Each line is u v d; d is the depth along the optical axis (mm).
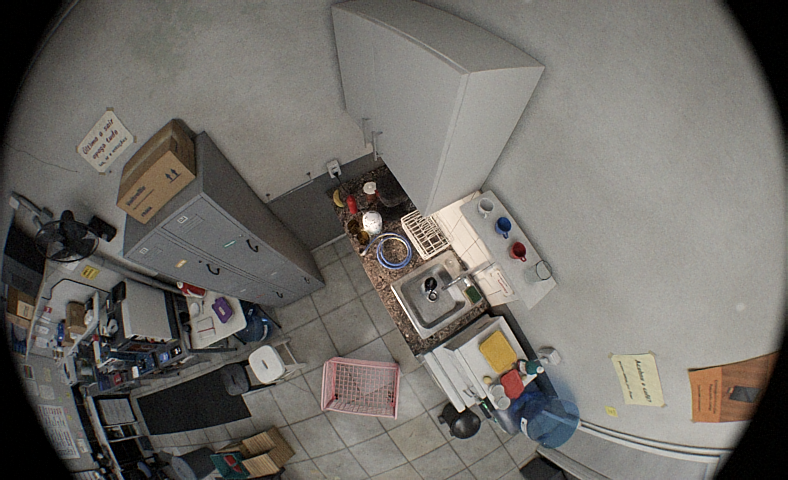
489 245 779
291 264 1450
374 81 670
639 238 360
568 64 344
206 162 703
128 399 1231
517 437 1577
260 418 1636
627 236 396
